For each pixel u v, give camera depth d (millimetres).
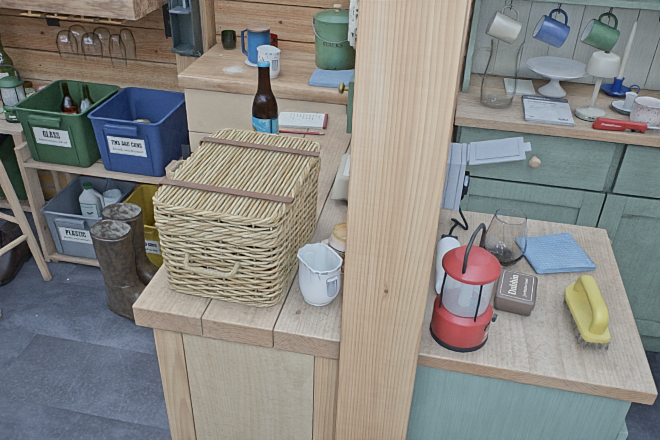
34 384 2149
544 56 2216
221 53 2380
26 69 2747
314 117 1917
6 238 2622
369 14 714
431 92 749
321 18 2167
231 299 1178
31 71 2748
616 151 1978
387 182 827
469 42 2123
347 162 1529
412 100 759
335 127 1878
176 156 2487
